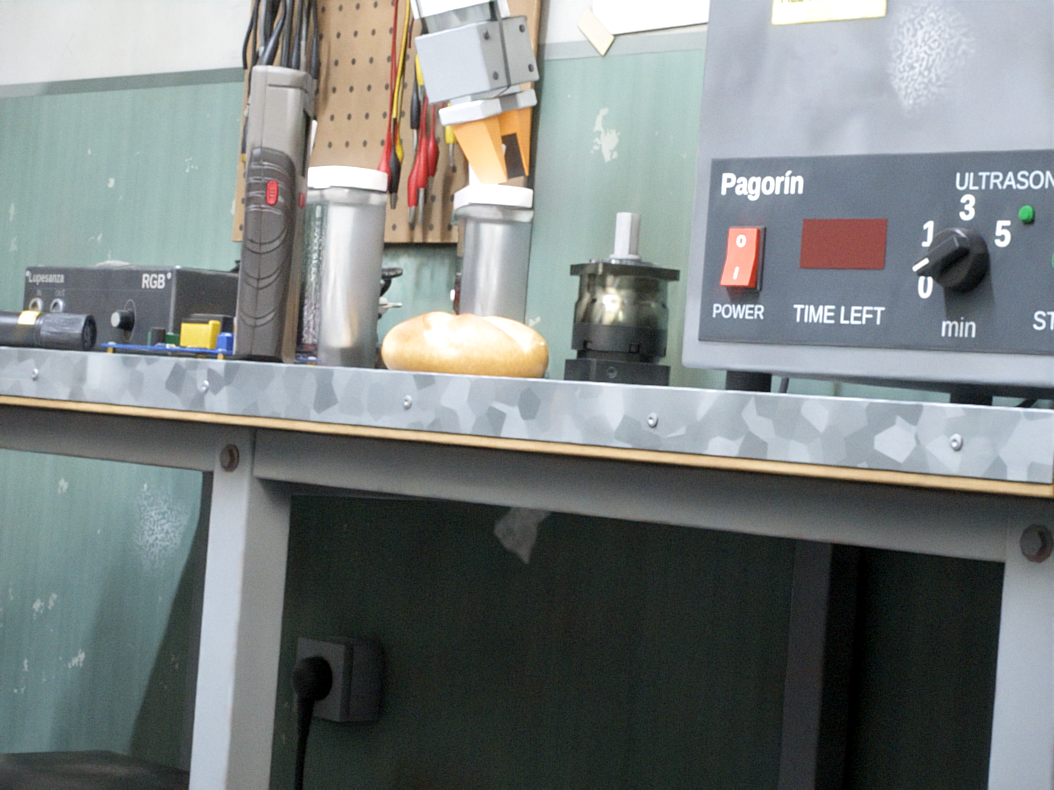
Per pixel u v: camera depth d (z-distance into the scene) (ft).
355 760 7.650
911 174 4.775
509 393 4.346
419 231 7.510
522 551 7.185
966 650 6.073
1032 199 4.575
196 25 8.469
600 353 5.805
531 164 7.260
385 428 4.580
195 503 8.303
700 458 4.027
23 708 8.951
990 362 4.629
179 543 8.353
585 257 7.080
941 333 4.702
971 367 4.658
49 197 9.033
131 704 8.489
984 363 4.638
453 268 7.471
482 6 6.136
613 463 4.323
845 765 6.313
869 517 3.921
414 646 7.491
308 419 4.732
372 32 7.722
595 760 6.932
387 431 4.575
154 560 8.446
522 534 7.192
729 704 6.598
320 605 7.813
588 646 6.978
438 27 6.164
